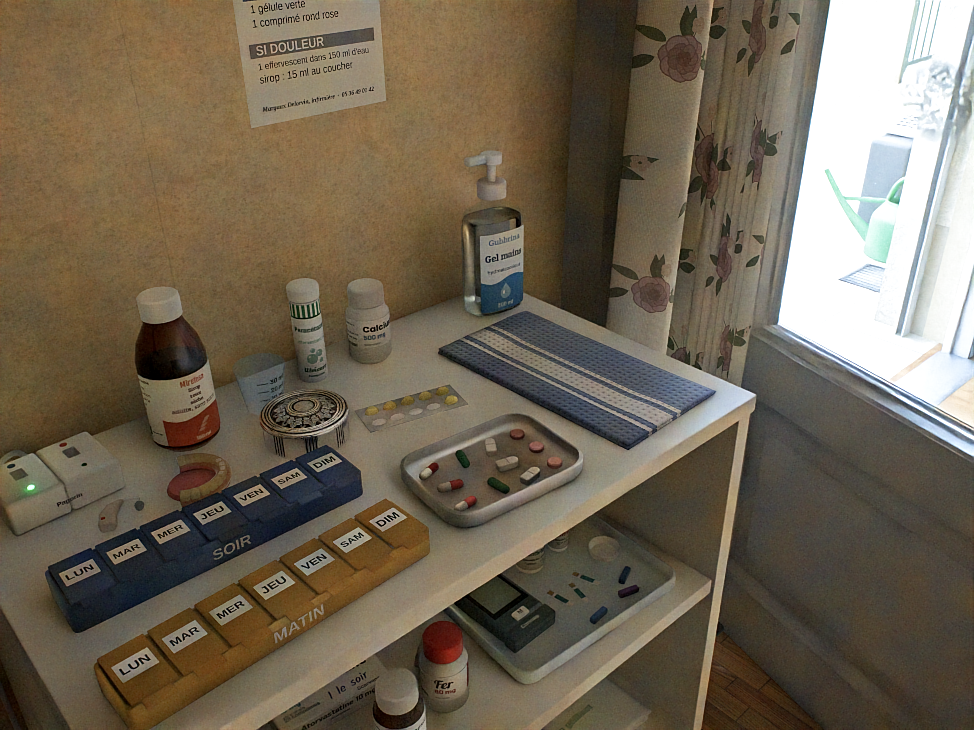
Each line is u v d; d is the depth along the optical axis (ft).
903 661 4.118
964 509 3.567
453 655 2.455
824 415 4.126
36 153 2.232
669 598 2.946
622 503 3.237
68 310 2.428
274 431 2.384
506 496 2.181
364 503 2.248
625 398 2.645
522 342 2.962
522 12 3.129
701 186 3.215
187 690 1.694
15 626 1.898
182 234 2.571
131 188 2.424
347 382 2.776
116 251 2.459
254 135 2.612
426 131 3.033
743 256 3.620
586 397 2.647
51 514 2.180
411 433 2.522
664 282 3.309
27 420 2.461
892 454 3.825
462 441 2.438
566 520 2.214
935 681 3.975
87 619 1.874
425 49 2.909
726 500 2.844
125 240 2.465
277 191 2.730
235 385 2.768
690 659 3.249
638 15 2.935
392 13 2.777
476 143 3.204
